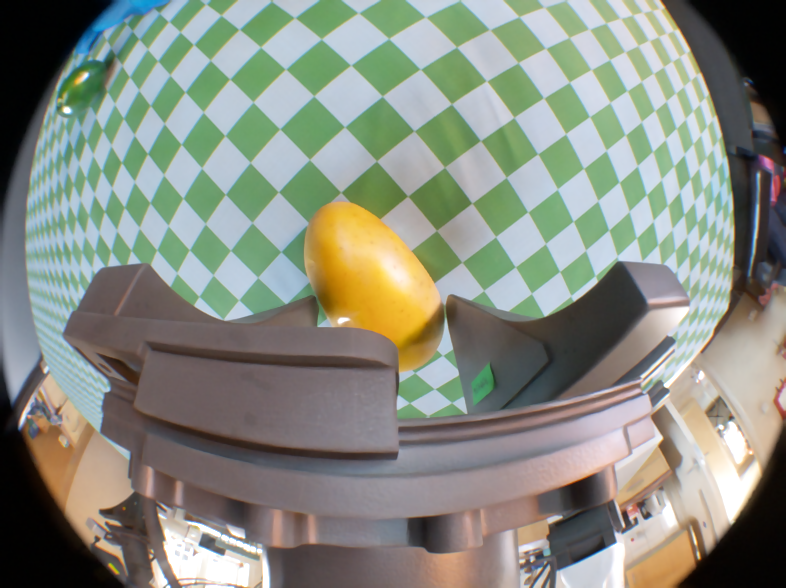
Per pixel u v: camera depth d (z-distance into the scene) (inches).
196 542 56.67
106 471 43.43
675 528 23.62
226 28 3.65
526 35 4.23
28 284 5.59
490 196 6.22
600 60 4.27
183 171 5.37
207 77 4.29
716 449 52.01
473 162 5.84
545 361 2.34
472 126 5.45
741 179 22.27
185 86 4.25
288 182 5.85
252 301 7.22
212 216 6.03
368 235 4.98
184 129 4.84
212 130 5.01
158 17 2.54
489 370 3.64
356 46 4.46
